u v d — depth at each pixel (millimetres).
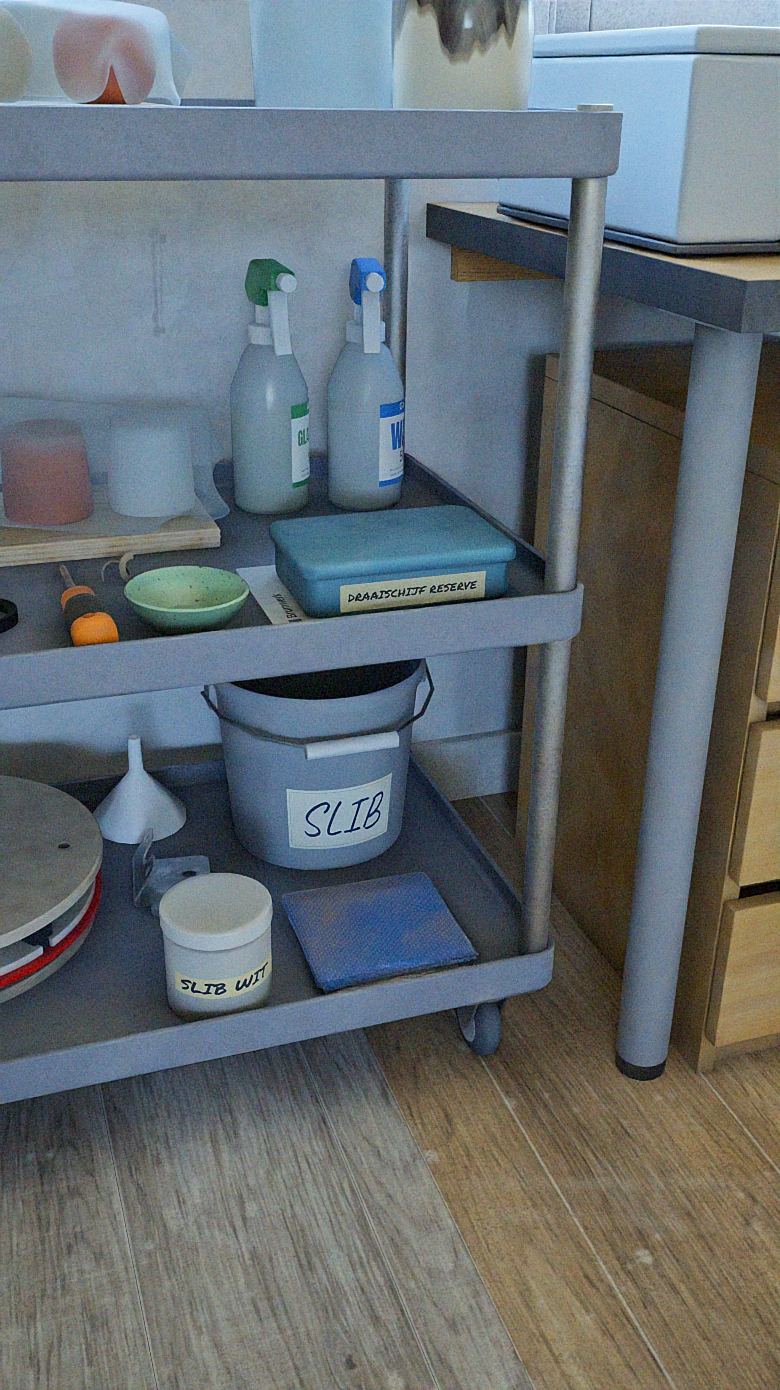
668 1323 986
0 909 1115
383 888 1249
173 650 922
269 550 1161
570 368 947
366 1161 1131
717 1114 1188
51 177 775
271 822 1297
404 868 1322
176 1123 1169
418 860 1336
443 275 1426
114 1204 1083
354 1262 1034
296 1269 1027
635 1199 1096
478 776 1699
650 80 960
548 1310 995
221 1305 996
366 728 1249
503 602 995
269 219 1342
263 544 1176
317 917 1207
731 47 908
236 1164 1126
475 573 1025
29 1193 1093
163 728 1539
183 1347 962
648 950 1164
